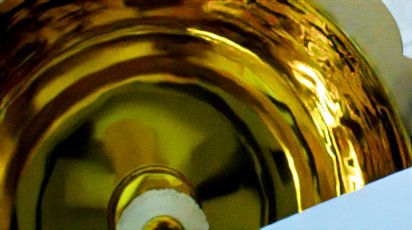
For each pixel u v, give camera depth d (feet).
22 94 0.515
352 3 0.472
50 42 0.508
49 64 0.516
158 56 0.537
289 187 0.555
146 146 0.542
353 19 0.472
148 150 0.542
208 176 0.549
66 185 0.533
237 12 0.516
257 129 0.552
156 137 0.543
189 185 0.534
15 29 0.478
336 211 0.296
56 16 0.494
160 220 0.474
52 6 0.483
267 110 0.550
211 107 0.548
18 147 0.522
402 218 0.281
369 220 0.286
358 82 0.497
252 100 0.549
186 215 0.469
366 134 0.516
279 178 0.555
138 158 0.541
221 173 0.551
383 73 0.476
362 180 0.530
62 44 0.514
